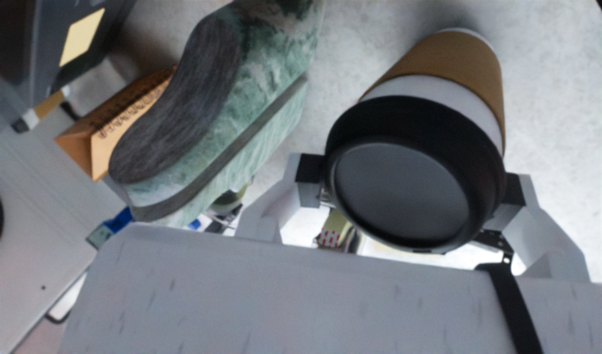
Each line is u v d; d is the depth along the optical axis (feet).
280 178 1.108
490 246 0.685
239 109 0.497
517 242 0.353
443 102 0.298
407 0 0.502
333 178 0.390
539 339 0.225
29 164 1.620
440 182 0.309
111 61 1.158
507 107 0.534
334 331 0.251
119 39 1.025
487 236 0.703
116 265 0.307
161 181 0.424
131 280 0.296
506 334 0.231
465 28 0.484
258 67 0.478
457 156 0.277
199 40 0.439
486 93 0.333
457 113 0.285
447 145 0.278
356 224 0.423
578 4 0.359
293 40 0.538
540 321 0.232
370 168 0.350
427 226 0.359
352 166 0.364
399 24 0.539
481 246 0.804
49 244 1.668
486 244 0.690
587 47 0.392
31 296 1.582
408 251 0.398
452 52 0.381
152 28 0.897
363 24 0.575
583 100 0.447
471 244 0.819
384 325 0.249
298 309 0.264
